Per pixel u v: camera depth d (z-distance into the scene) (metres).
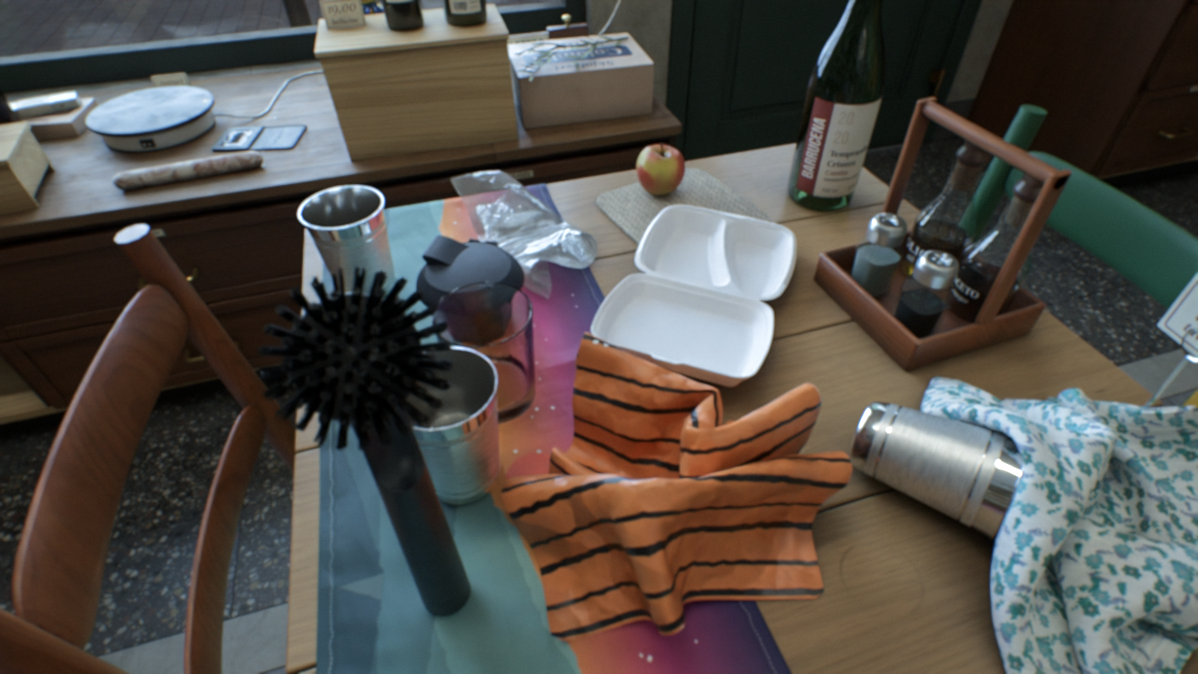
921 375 0.583
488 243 0.616
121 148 1.360
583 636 0.413
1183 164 2.328
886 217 0.611
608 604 0.421
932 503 0.457
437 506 0.360
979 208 0.810
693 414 0.444
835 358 0.599
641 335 0.595
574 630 0.415
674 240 0.730
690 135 2.222
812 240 0.741
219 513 0.605
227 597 1.219
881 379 0.579
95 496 0.453
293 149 1.372
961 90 2.459
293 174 1.293
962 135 0.547
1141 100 1.958
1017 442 0.422
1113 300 1.843
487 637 0.414
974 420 0.464
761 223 0.723
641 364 0.478
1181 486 0.488
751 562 0.436
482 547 0.460
